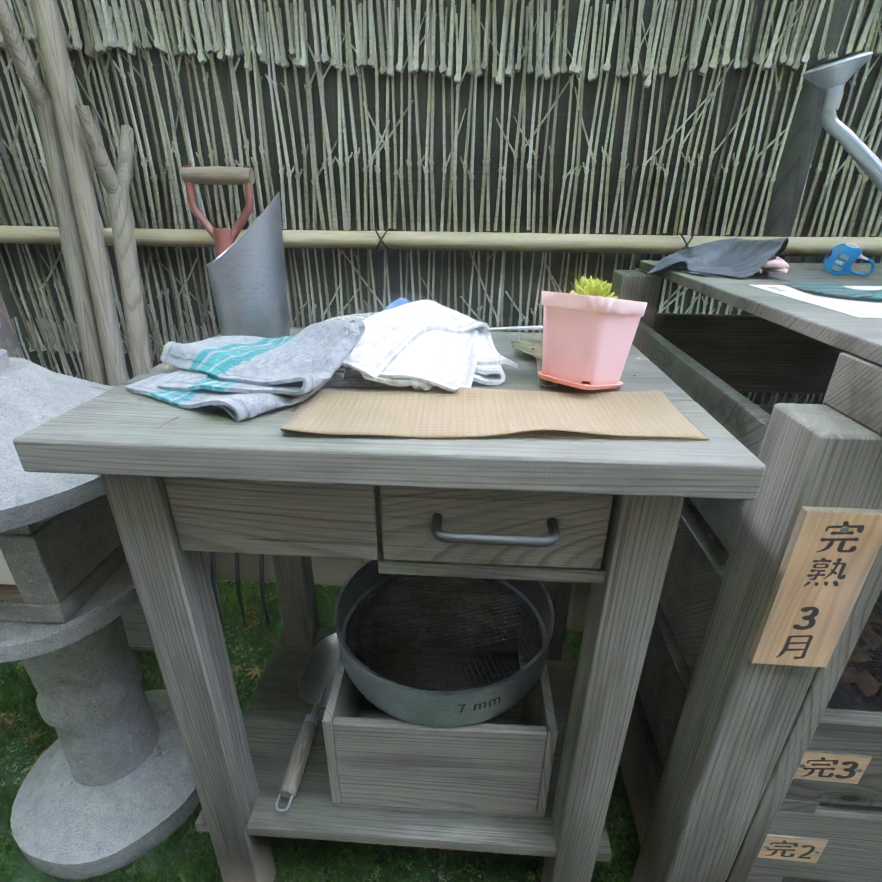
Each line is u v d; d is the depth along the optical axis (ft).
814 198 3.289
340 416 1.479
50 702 2.485
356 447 1.314
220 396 1.550
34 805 2.691
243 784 2.168
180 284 3.754
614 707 1.751
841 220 3.332
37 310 3.906
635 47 2.986
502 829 2.214
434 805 2.249
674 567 2.304
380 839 2.195
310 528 1.556
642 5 2.927
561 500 1.461
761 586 1.477
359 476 1.323
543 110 3.182
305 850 2.706
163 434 1.377
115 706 2.601
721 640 1.693
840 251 2.443
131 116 3.322
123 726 2.688
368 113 3.233
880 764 1.834
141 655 3.871
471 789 2.190
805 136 3.109
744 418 1.760
